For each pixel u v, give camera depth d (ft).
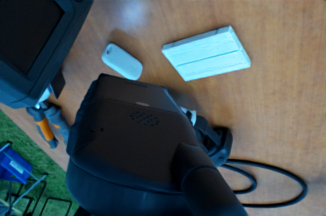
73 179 0.377
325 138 1.516
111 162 0.366
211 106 1.528
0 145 9.773
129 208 0.353
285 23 1.072
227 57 1.214
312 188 1.933
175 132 0.483
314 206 2.122
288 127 1.516
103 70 1.506
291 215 2.330
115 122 0.464
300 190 1.990
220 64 1.248
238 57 1.197
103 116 0.472
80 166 0.370
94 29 1.306
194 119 1.390
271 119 1.498
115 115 0.486
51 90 1.461
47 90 1.476
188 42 1.203
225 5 1.072
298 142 1.593
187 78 1.359
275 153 1.723
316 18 1.031
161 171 0.374
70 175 0.383
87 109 0.512
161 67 1.393
